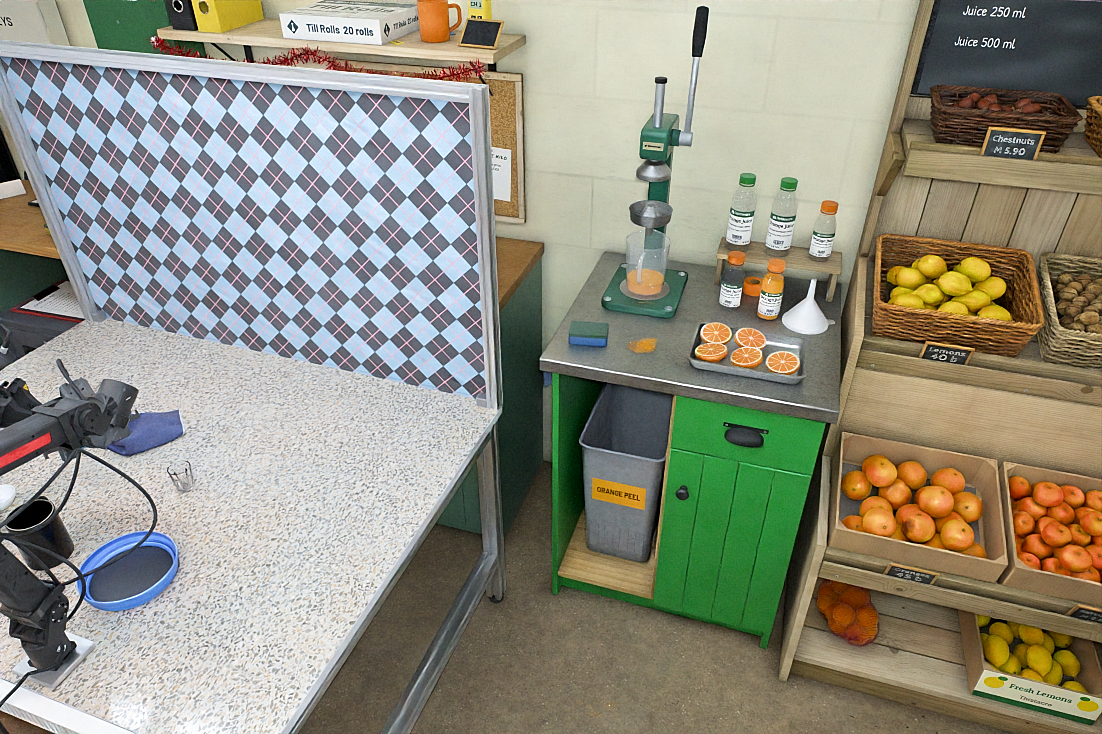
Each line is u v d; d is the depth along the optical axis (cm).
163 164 191.1
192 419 191.0
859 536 176.1
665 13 190.7
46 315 268.1
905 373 185.4
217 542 157.1
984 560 168.7
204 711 126.4
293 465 176.7
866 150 193.5
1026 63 171.3
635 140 210.5
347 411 193.6
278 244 192.4
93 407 130.7
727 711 204.1
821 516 187.4
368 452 180.4
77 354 215.6
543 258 240.0
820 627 213.0
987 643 198.1
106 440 135.6
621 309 200.5
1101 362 173.0
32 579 124.1
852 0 176.9
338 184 176.1
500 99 214.5
